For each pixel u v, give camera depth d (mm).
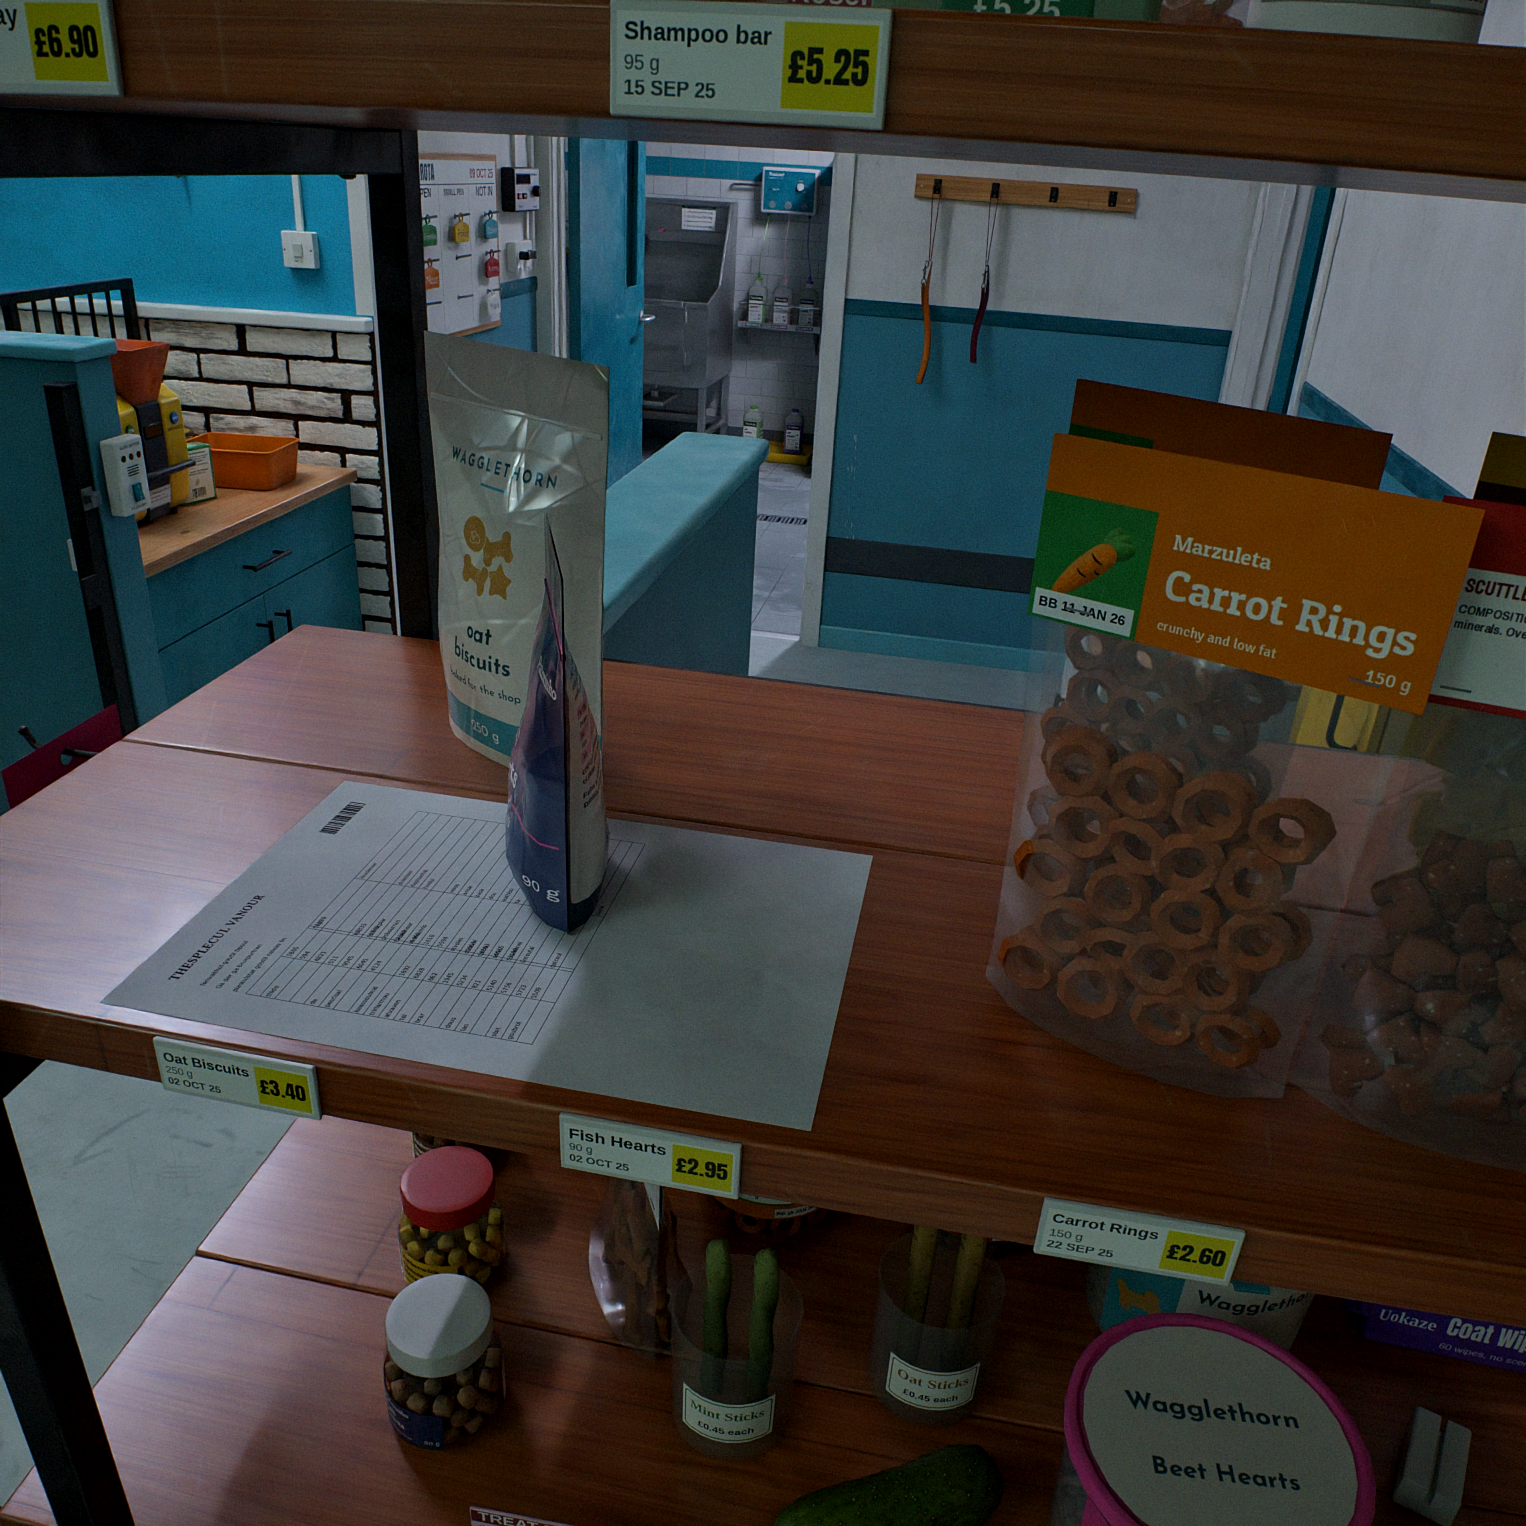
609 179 4488
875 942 573
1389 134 282
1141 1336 699
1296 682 430
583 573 644
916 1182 445
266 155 615
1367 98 280
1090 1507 626
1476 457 1820
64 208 3158
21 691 2482
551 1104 464
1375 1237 425
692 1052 495
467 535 678
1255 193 3685
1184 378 3948
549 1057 487
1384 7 358
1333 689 424
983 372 4057
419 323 805
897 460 4233
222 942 543
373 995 516
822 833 663
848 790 711
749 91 301
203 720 747
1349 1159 459
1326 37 277
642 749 744
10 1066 522
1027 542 4270
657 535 1304
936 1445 764
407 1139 977
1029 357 4010
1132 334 3916
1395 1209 437
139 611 2414
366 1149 964
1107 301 3893
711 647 1628
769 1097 474
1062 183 3757
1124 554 450
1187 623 446
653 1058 491
